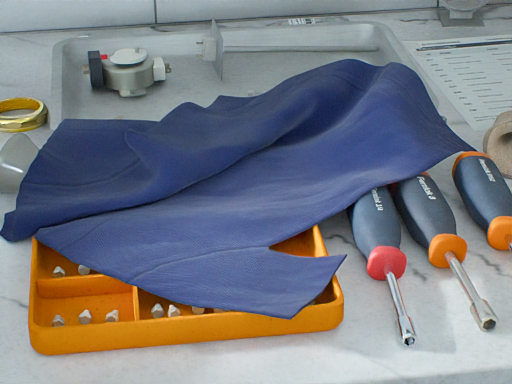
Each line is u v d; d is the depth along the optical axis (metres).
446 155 0.926
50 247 0.841
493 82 1.142
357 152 0.936
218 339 0.772
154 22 1.288
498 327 0.785
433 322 0.791
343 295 0.782
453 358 0.756
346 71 1.037
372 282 0.835
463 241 0.841
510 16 1.304
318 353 0.762
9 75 1.175
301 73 1.071
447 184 0.962
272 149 0.974
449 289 0.826
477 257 0.863
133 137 0.939
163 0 1.279
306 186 0.927
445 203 0.877
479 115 1.076
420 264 0.855
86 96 1.123
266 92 1.093
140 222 0.864
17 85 1.153
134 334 0.760
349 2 1.307
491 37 1.247
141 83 1.127
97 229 0.856
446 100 1.108
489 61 1.188
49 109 1.102
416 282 0.834
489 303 0.810
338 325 0.783
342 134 0.952
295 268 0.814
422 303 0.811
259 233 0.853
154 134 0.977
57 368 0.752
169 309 0.789
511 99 1.106
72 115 1.073
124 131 0.994
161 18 1.287
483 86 1.134
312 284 0.796
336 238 0.889
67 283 0.810
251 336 0.774
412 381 0.743
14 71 1.184
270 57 1.203
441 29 1.272
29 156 0.934
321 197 0.894
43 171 0.929
